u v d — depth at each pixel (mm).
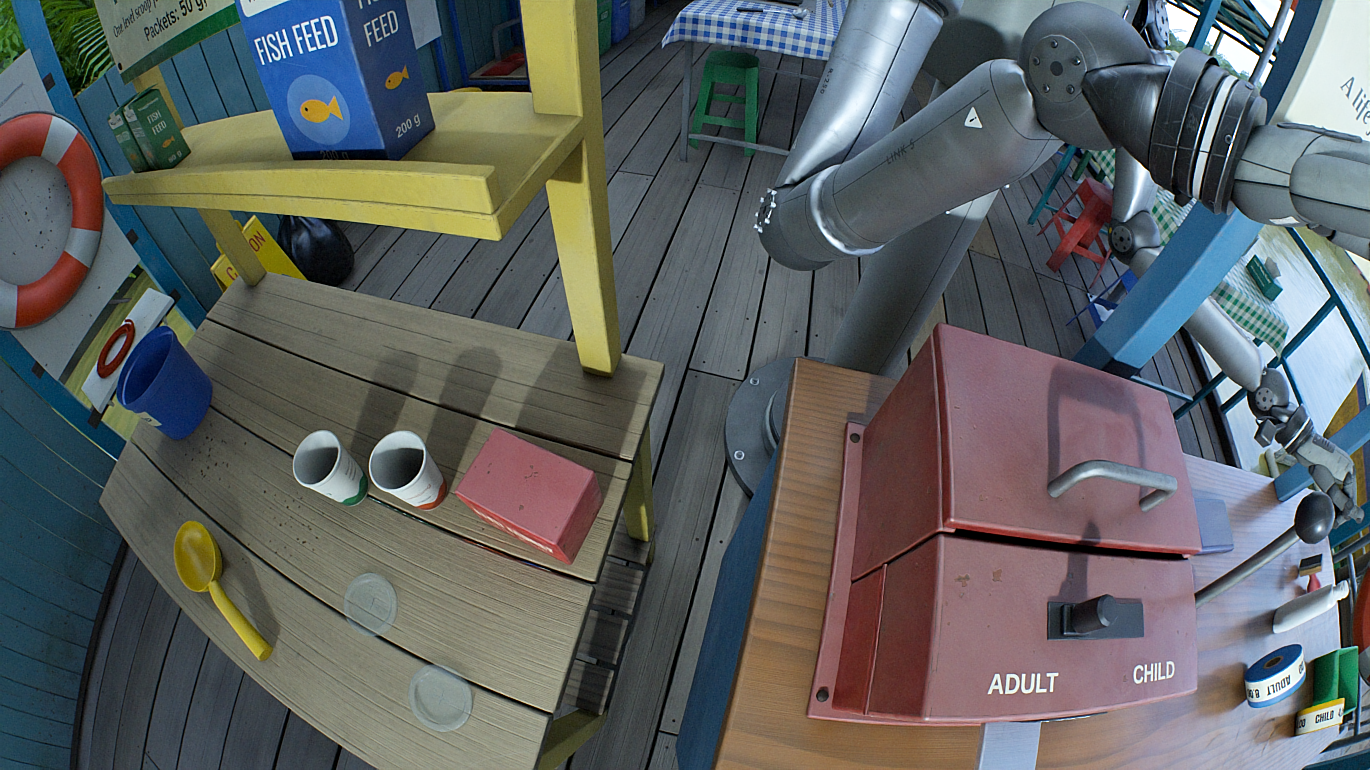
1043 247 2043
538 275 1699
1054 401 258
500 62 2559
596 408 498
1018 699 166
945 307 1719
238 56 1025
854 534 361
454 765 283
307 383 491
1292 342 966
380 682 315
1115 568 202
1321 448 219
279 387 484
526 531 346
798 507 382
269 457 428
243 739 670
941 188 247
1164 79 98
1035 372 271
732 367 1497
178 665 724
